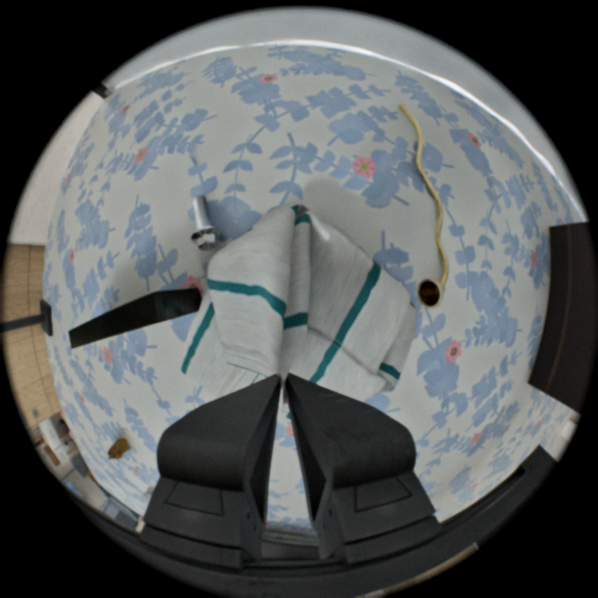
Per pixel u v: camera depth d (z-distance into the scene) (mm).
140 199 157
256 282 125
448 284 155
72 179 154
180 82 132
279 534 212
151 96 135
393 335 132
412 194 147
